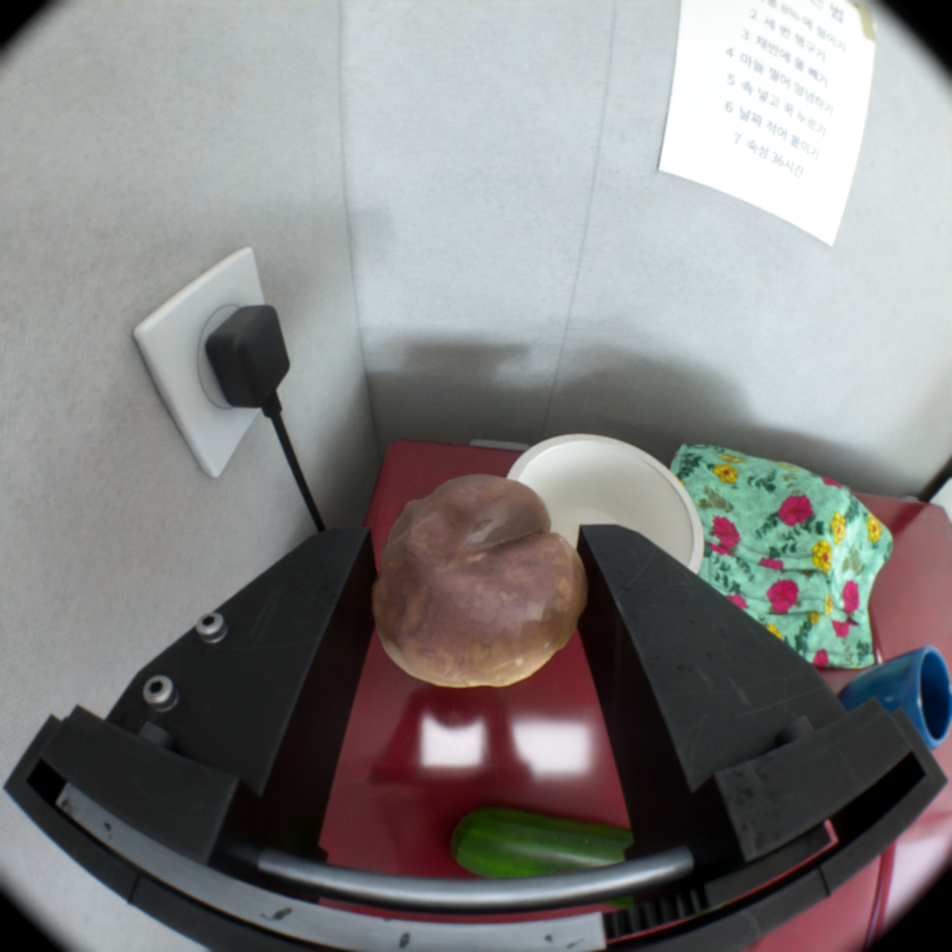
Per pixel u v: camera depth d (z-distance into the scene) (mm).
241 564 196
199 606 154
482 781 159
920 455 352
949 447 315
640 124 189
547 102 189
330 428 322
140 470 115
